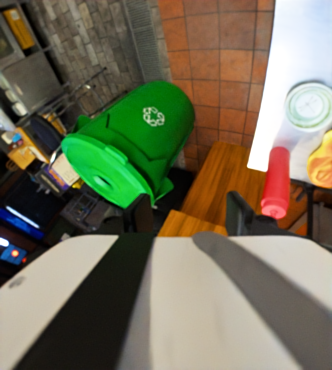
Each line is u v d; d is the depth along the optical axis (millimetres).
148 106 961
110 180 909
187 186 1893
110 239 56
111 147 701
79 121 955
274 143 351
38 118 926
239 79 929
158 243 51
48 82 1351
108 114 876
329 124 251
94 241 54
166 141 996
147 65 1129
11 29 891
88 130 788
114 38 1018
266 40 682
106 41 1059
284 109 262
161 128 964
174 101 1083
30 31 1013
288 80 238
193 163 1809
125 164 743
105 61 1219
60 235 5052
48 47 1239
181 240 53
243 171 1175
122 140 785
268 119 315
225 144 1382
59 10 918
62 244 53
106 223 88
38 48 1154
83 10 884
